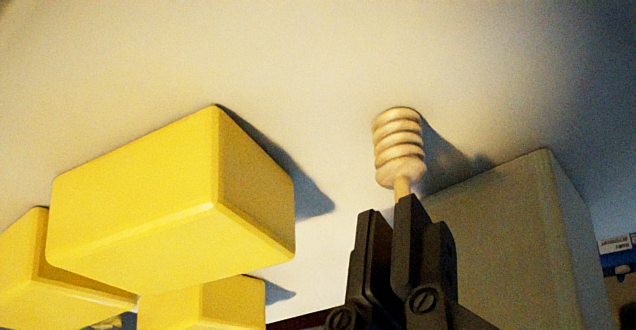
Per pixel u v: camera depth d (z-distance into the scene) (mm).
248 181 182
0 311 264
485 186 224
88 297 249
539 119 191
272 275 350
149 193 177
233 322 326
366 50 154
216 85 165
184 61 155
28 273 227
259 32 145
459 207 231
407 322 136
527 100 180
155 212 173
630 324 2373
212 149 167
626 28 150
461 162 218
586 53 159
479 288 218
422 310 136
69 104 171
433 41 151
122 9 136
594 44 155
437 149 207
